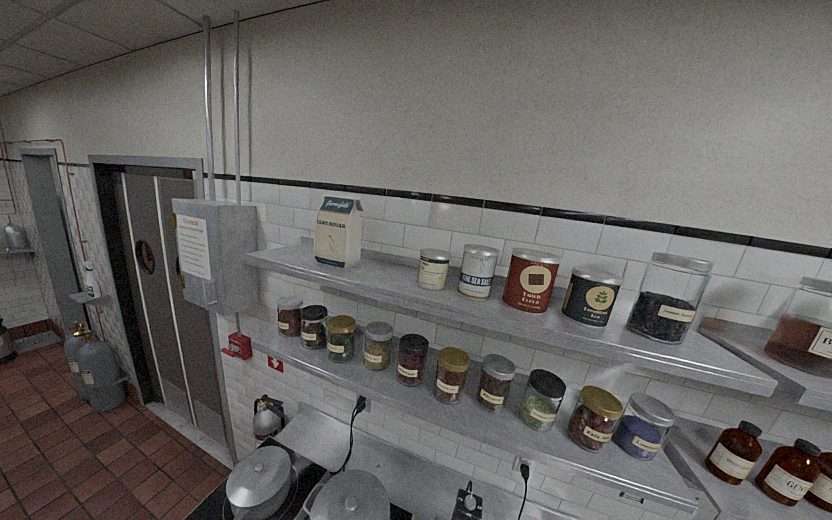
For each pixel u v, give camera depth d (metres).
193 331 1.436
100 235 1.499
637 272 0.563
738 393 0.533
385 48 0.657
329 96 0.742
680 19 0.446
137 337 1.727
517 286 0.500
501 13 0.550
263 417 1.045
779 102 0.420
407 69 0.649
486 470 0.823
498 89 0.587
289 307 0.761
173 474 1.411
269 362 1.100
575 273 0.483
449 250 0.711
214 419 1.583
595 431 0.485
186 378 1.600
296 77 0.768
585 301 0.463
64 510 1.130
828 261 0.435
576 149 0.559
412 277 0.651
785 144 0.429
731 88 0.442
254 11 0.745
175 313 1.470
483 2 0.557
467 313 0.487
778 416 0.512
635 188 0.534
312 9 0.703
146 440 1.573
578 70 0.525
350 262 0.655
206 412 1.603
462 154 0.648
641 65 0.485
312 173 0.819
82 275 1.760
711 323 0.524
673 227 0.518
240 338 1.096
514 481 0.794
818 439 0.490
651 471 0.465
